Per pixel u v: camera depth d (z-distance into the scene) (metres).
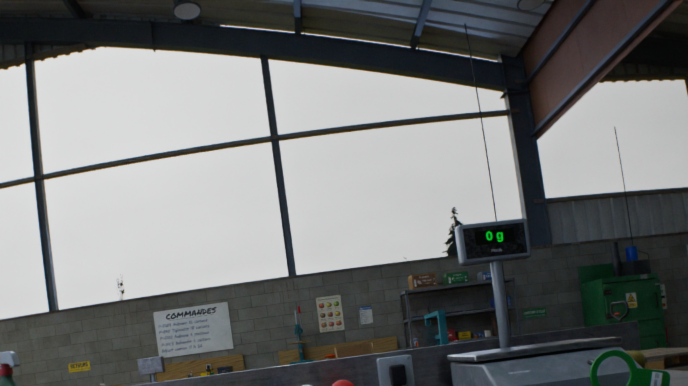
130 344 9.069
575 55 7.115
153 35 8.897
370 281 8.951
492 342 1.369
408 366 1.330
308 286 8.971
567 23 7.125
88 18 8.804
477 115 8.878
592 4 6.405
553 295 8.916
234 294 8.996
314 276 8.960
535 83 8.506
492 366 1.039
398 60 8.866
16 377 9.131
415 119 8.900
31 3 8.658
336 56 8.878
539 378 0.988
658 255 8.845
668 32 8.797
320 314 8.988
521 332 8.960
